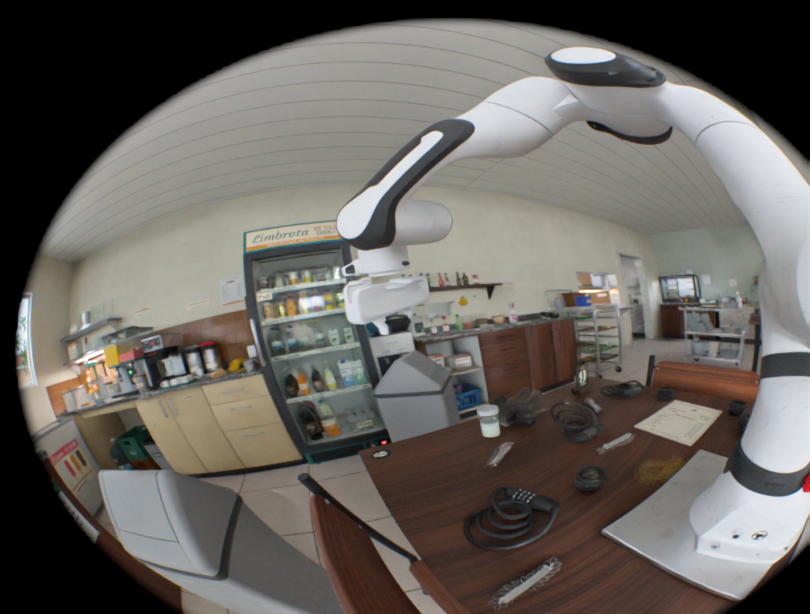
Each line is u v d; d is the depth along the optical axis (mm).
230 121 395
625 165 1511
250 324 1275
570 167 1749
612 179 1900
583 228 3221
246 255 1153
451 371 2135
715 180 1187
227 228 1467
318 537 197
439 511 320
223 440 1216
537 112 145
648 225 3501
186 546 145
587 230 3264
